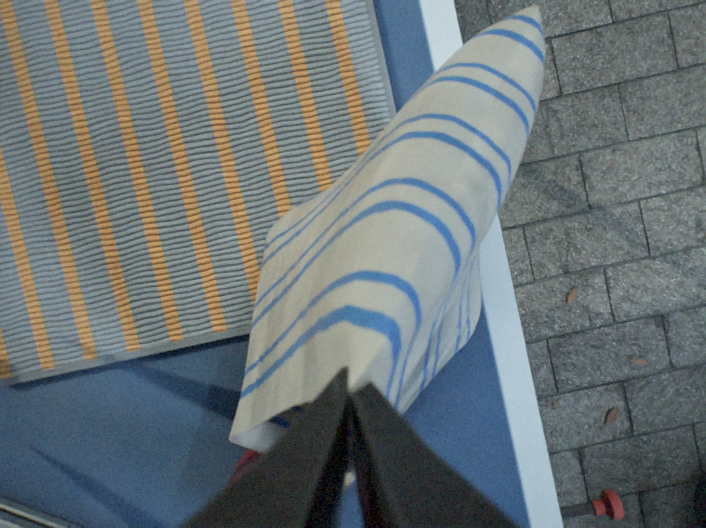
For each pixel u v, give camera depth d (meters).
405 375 0.188
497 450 0.326
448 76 0.199
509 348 0.323
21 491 0.334
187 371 0.328
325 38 0.313
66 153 0.320
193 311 0.322
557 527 0.327
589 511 0.635
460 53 0.212
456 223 0.153
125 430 0.330
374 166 0.181
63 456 0.332
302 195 0.318
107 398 0.330
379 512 0.082
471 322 0.286
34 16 0.317
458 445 0.326
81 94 0.318
